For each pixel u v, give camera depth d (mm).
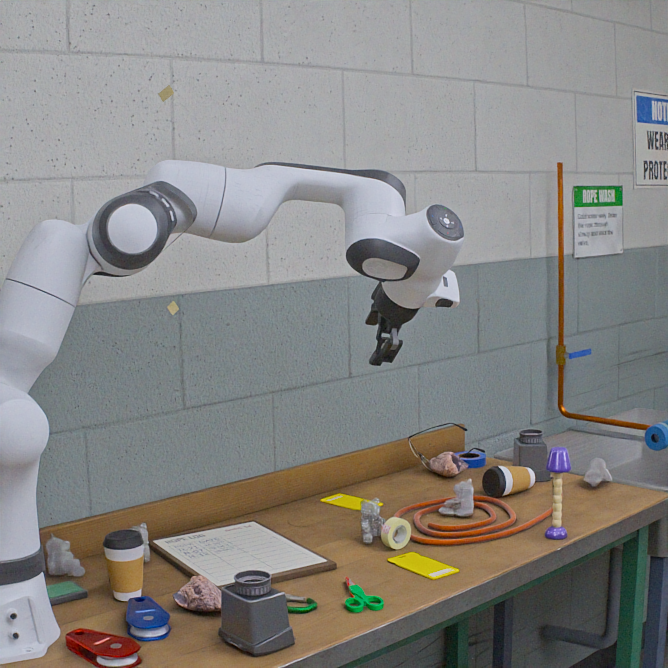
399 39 2335
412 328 2437
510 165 2639
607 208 2950
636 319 3119
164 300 1969
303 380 2221
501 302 2655
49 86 1764
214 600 1590
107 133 1853
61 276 1458
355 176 1675
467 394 2593
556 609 2960
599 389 3004
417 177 2410
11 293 1446
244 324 2103
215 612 1611
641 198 3088
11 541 1442
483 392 2635
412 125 2385
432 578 1727
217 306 2054
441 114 2448
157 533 1969
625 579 2175
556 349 2768
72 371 1846
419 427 2485
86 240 1497
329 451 2289
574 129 2822
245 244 2088
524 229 2697
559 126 2773
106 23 1828
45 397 1813
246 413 2124
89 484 1889
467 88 2505
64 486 1852
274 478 2158
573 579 3006
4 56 1700
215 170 1545
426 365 2483
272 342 2156
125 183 1888
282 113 2123
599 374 2997
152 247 1450
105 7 1823
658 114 3123
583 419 2733
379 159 2322
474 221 2558
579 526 1968
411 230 1609
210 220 1537
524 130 2669
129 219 1432
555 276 2808
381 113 2314
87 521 1862
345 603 1616
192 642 1498
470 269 2561
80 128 1815
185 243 1990
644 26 3051
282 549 1865
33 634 1458
